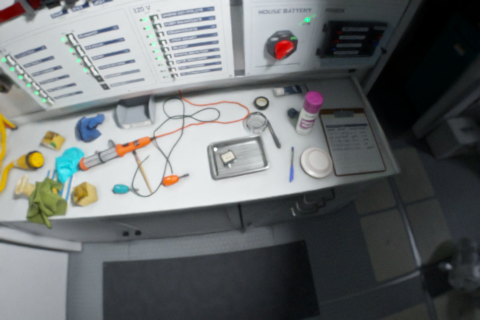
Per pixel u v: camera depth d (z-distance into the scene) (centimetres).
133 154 87.0
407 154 179.2
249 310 129.4
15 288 86.6
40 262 109.7
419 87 182.9
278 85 102.6
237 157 85.3
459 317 114.9
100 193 79.3
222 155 83.6
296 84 102.9
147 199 78.3
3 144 85.4
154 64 69.5
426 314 119.7
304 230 153.4
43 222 74.1
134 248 148.2
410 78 192.3
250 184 80.6
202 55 69.8
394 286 131.5
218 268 142.2
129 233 124.8
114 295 132.0
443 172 170.1
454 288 125.4
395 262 139.0
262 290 135.2
